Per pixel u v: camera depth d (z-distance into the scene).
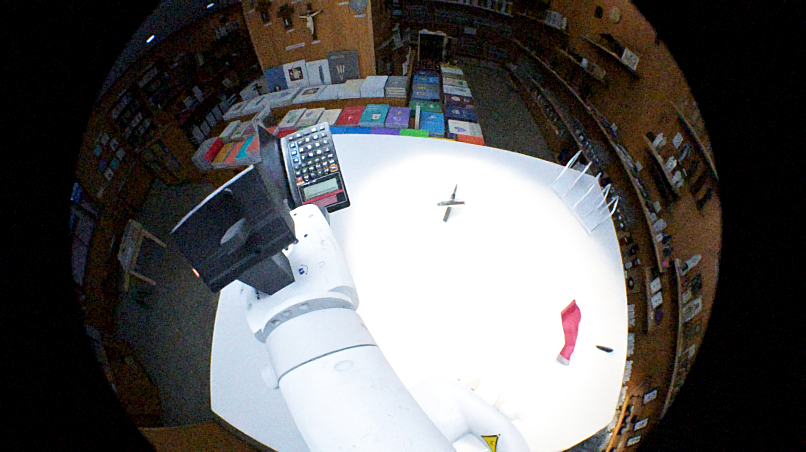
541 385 0.359
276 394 0.371
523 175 0.665
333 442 0.058
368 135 0.760
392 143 0.734
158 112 1.020
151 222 1.687
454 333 0.453
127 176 1.337
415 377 0.408
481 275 0.515
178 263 1.405
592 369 0.339
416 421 0.076
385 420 0.071
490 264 0.527
